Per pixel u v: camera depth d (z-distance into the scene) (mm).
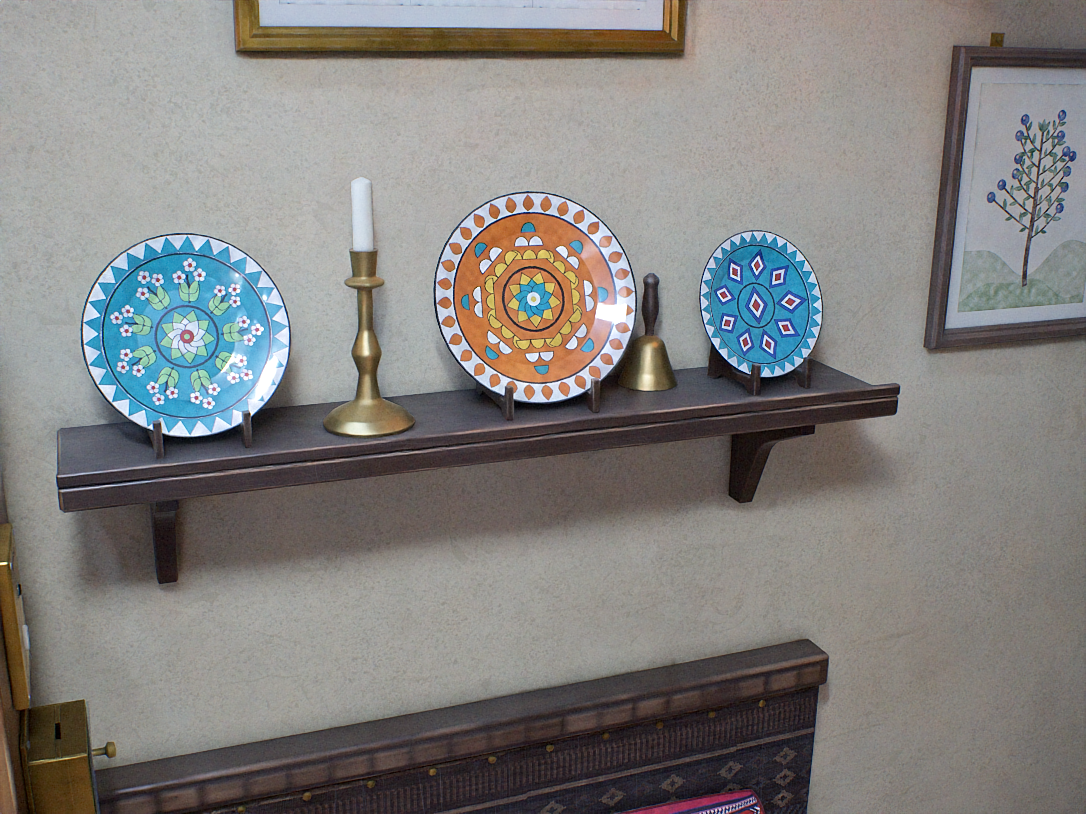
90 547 1345
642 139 1444
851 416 1422
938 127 1590
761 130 1498
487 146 1379
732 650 1714
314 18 1264
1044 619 1929
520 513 1528
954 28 1556
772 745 1730
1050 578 1907
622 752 1636
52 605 1347
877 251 1611
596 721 1584
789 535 1692
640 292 1501
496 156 1386
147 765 1422
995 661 1915
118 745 1423
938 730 1912
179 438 1263
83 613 1363
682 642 1678
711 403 1353
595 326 1395
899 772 1908
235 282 1261
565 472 1535
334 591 1467
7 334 1250
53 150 1216
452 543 1506
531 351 1373
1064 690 1996
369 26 1282
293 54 1274
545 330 1380
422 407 1377
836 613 1764
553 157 1411
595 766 1626
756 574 1691
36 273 1244
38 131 1206
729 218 1516
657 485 1590
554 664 1612
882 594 1786
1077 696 2012
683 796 1698
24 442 1287
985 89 1590
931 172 1606
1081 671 1998
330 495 1430
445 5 1308
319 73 1289
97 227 1253
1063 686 1992
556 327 1384
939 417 1730
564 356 1383
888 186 1588
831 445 1674
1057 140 1657
